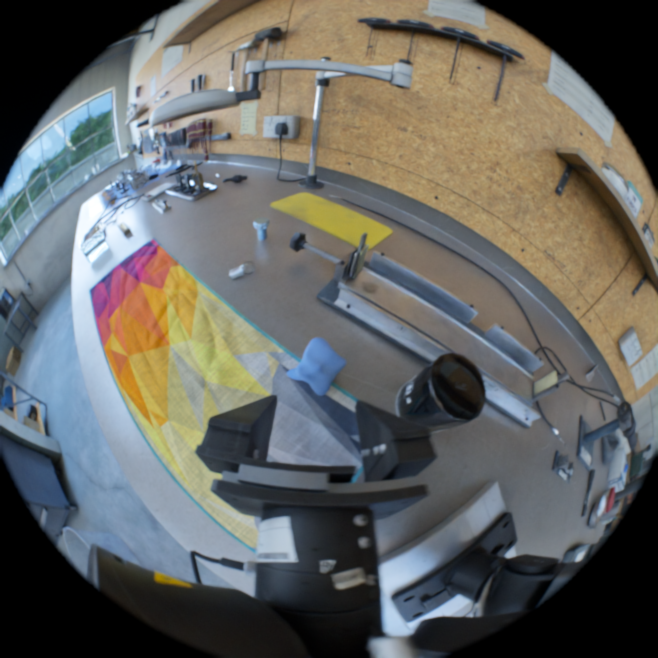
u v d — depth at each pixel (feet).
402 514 0.529
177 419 0.630
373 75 0.613
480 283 1.370
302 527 0.196
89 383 0.580
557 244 0.993
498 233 1.373
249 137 2.054
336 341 0.930
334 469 0.267
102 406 0.550
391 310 0.982
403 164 1.497
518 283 1.531
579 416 0.731
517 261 1.423
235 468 0.264
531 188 0.905
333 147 1.714
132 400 0.616
